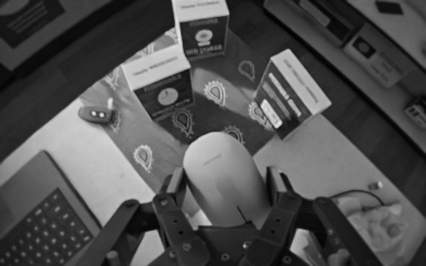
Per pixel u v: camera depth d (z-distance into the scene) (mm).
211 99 479
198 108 471
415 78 1268
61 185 394
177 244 103
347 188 442
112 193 412
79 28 1373
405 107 1329
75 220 378
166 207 136
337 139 472
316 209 134
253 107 479
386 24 980
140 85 325
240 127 465
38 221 372
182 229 112
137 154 435
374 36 1190
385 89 1354
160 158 436
